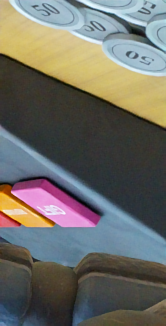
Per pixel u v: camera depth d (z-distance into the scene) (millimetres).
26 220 470
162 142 395
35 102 374
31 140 373
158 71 298
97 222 402
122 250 449
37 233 526
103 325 101
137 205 390
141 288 130
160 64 291
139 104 377
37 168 389
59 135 377
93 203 393
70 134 379
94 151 383
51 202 400
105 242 452
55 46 340
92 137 383
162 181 395
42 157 375
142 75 339
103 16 276
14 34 342
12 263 131
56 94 377
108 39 287
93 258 134
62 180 385
